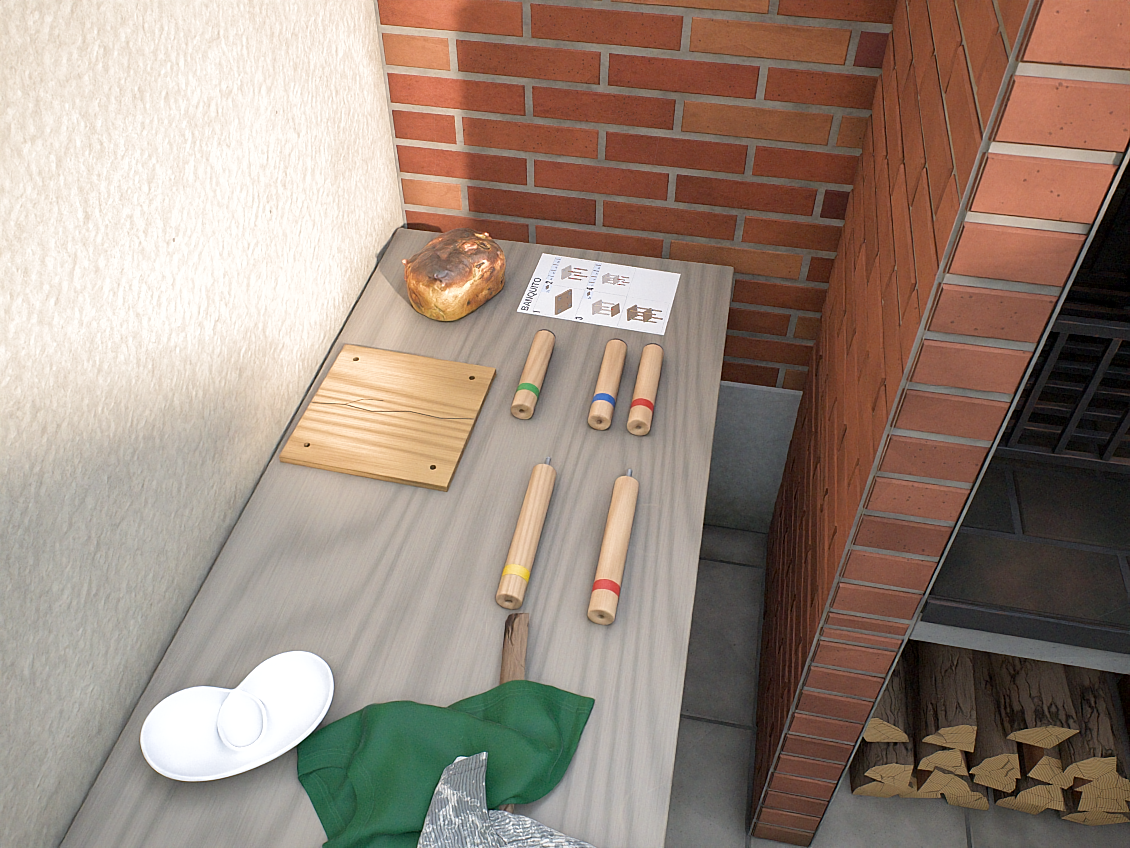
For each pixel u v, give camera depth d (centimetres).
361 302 165.8
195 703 110.3
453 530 131.5
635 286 169.0
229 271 122.6
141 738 105.6
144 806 105.0
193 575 124.4
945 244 88.9
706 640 209.5
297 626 120.9
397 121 171.7
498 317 163.1
